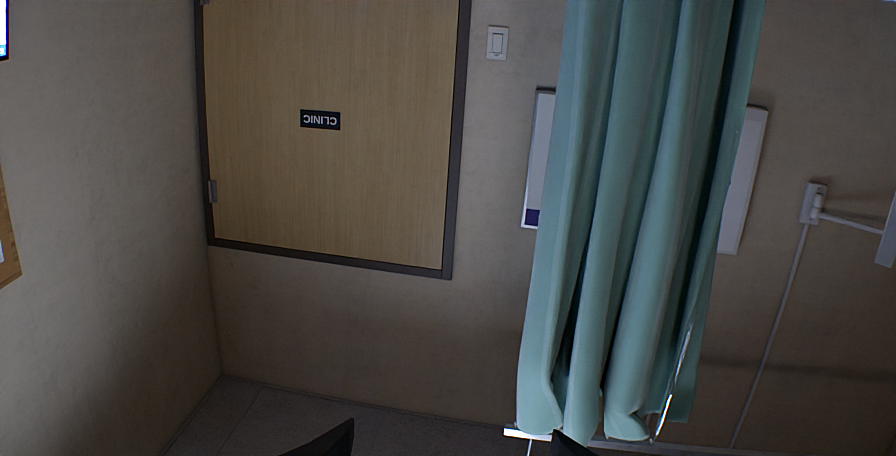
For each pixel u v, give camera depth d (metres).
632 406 1.403
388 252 2.495
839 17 1.805
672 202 1.219
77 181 1.767
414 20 2.118
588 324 1.345
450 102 2.210
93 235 1.882
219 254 2.681
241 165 2.474
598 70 1.213
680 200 1.230
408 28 2.133
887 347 2.222
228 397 2.807
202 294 2.683
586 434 1.454
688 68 1.118
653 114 1.265
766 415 2.463
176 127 2.300
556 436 0.258
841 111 1.927
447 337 2.611
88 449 1.918
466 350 2.618
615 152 1.207
